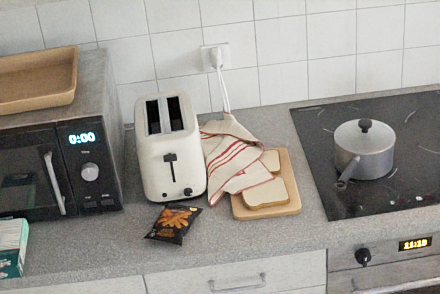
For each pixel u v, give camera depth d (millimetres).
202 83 2017
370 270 1698
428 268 1721
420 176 1725
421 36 1998
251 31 1935
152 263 1575
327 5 1911
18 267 1542
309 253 1638
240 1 1878
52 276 1569
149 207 1735
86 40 1896
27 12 1826
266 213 1652
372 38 1987
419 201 1646
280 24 1932
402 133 1889
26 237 1660
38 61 1792
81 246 1635
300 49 1985
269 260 1637
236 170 1765
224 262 1597
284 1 1891
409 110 1981
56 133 1569
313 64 2018
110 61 1873
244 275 1658
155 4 1857
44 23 1851
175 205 1686
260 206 1664
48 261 1600
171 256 1581
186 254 1582
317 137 1911
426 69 2067
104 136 1580
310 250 1604
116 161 1713
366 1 1915
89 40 1897
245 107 2080
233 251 1579
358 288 1676
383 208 1639
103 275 1583
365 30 1969
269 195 1686
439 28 1988
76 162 1613
